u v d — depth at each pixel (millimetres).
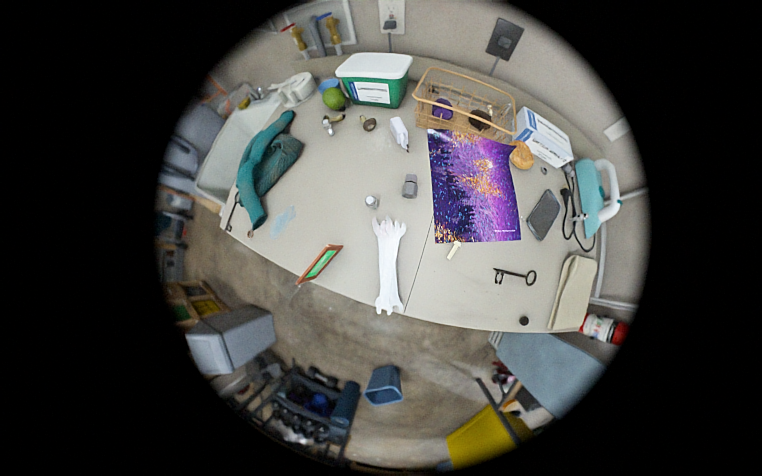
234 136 546
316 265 259
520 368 580
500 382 877
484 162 340
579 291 283
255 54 242
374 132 351
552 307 288
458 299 297
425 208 323
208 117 462
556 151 290
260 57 266
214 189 529
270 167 333
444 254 310
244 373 723
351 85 290
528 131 291
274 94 458
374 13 182
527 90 288
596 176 266
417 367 1070
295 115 368
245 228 316
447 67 302
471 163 338
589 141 271
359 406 979
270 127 309
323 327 1119
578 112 237
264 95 423
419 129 352
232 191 333
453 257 309
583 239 314
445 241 310
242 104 422
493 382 945
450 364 1071
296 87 319
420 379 1048
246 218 320
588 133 269
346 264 307
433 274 305
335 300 1157
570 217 323
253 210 293
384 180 332
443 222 318
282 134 327
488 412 855
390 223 301
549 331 277
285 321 1114
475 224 318
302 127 358
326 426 538
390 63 249
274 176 315
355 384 1003
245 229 316
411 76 365
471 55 262
